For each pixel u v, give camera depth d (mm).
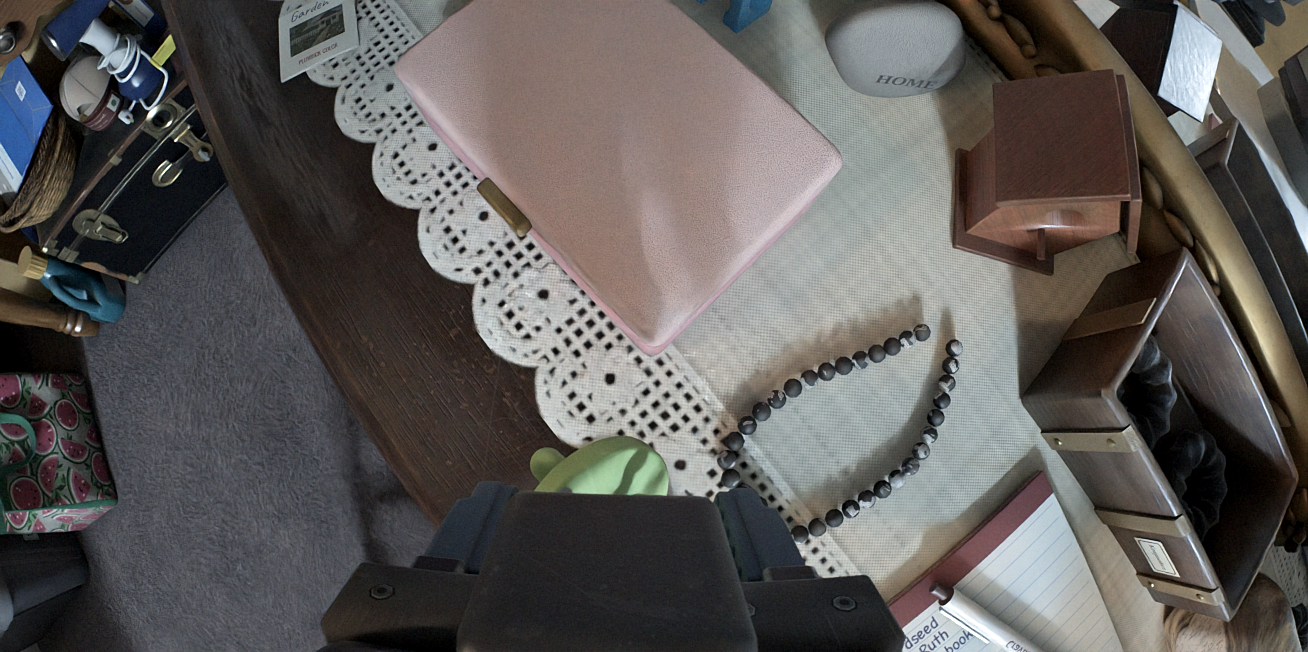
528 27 207
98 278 895
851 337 253
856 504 235
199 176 938
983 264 263
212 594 900
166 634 871
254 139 253
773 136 205
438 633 78
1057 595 235
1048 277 264
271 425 967
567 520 76
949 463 247
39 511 717
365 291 245
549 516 77
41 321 764
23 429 713
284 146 253
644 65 206
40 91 545
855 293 256
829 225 260
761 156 203
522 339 245
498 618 55
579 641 53
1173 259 209
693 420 244
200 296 992
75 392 885
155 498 919
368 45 262
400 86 260
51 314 792
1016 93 208
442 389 241
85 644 830
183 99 767
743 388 247
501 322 247
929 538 242
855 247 260
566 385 243
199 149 868
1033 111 201
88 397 931
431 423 238
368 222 250
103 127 704
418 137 256
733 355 249
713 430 245
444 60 203
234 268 1006
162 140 789
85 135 712
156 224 921
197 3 265
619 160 200
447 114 199
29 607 633
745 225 199
